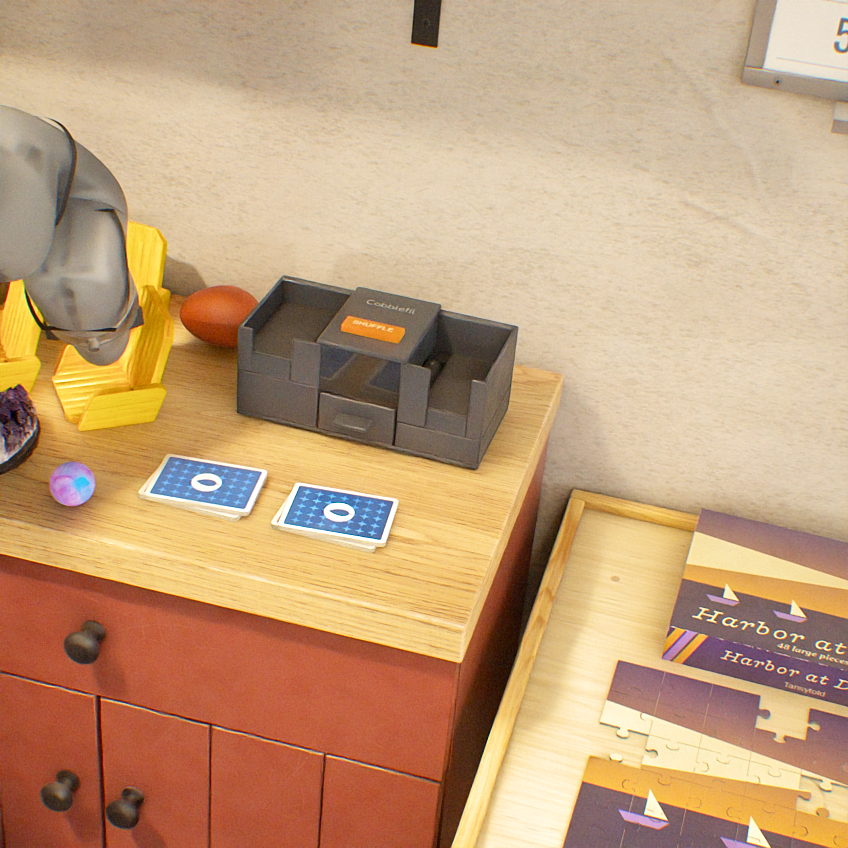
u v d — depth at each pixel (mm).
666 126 1391
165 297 1527
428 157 1464
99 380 1433
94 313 1210
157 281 1523
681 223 1434
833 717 1355
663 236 1446
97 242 1185
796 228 1409
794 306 1449
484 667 1440
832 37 1305
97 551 1257
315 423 1396
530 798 1250
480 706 1477
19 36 1507
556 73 1391
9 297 1459
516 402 1476
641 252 1459
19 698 1400
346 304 1405
